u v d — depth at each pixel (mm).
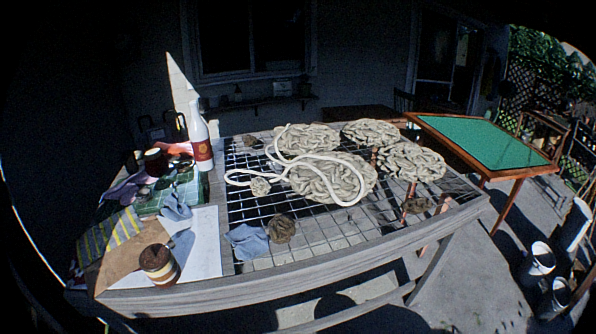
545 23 1484
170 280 441
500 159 965
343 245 1634
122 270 457
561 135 2225
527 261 1094
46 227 627
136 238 560
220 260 527
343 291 1308
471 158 967
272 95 2285
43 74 579
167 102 1949
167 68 1789
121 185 733
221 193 768
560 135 2245
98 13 1051
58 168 807
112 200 709
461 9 2309
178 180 833
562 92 1983
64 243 756
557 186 2133
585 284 499
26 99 461
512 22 2527
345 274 593
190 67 1855
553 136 2403
